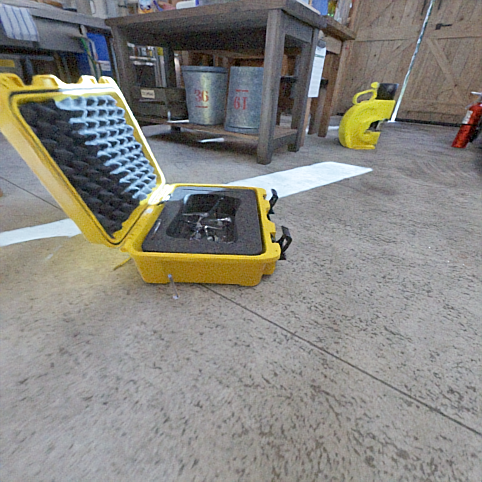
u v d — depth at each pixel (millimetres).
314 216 908
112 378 396
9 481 292
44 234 740
